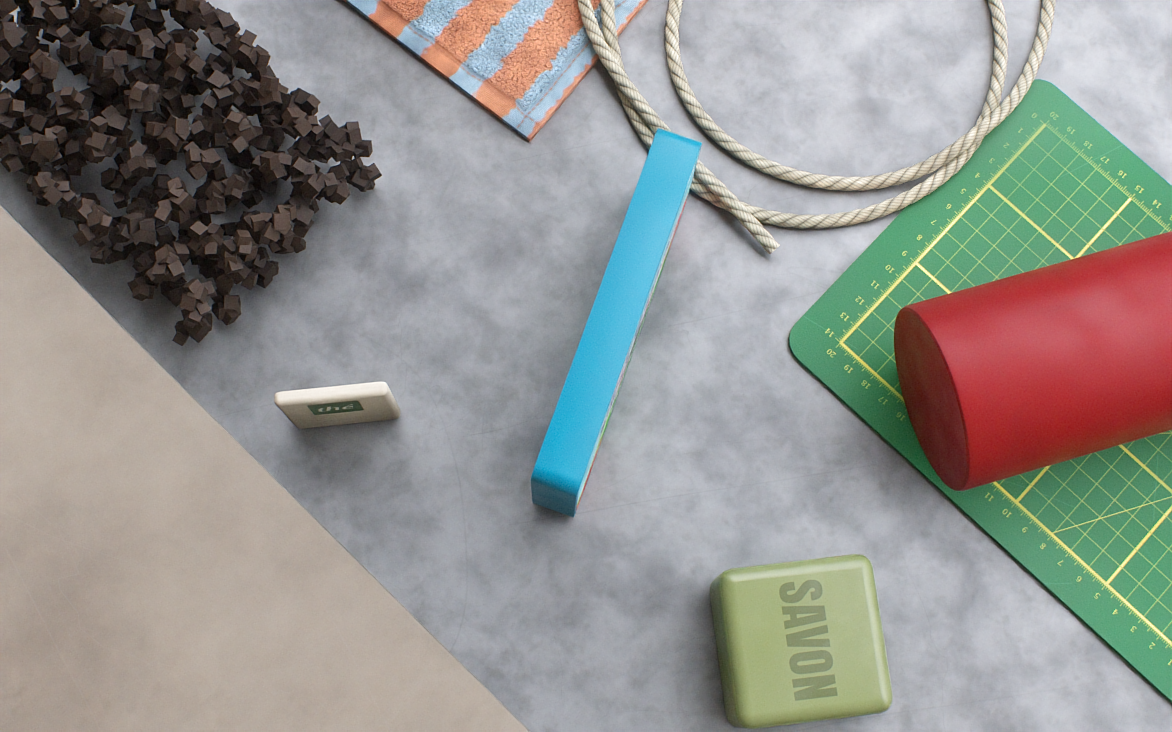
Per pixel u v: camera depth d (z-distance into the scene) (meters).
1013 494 0.656
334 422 0.652
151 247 0.657
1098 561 0.650
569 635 0.642
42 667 0.406
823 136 0.694
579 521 0.653
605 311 0.594
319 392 0.608
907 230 0.682
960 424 0.592
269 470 0.656
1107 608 0.646
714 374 0.669
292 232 0.636
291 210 0.635
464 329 0.671
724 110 0.696
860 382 0.666
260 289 0.674
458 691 0.410
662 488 0.657
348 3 0.703
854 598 0.603
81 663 0.406
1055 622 0.647
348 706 0.407
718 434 0.663
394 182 0.686
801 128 0.695
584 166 0.689
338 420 0.648
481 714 0.409
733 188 0.688
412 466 0.657
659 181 0.607
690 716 0.636
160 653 0.408
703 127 0.689
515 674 0.638
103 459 0.421
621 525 0.653
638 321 0.594
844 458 0.661
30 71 0.643
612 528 0.653
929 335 0.600
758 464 0.660
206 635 0.410
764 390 0.667
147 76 0.672
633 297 0.596
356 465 0.657
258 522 0.419
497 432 0.661
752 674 0.596
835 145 0.693
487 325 0.672
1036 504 0.655
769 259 0.681
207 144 0.672
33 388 0.425
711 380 0.668
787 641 0.599
